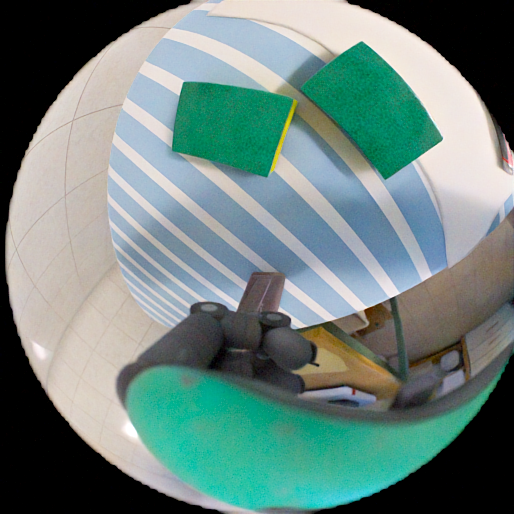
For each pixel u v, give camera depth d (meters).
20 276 0.105
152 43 0.103
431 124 0.071
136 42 0.075
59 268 0.272
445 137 0.087
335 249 0.180
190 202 0.183
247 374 0.096
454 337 1.561
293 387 0.083
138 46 0.088
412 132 0.081
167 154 0.153
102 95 0.124
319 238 0.177
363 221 0.155
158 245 0.235
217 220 0.190
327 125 0.116
